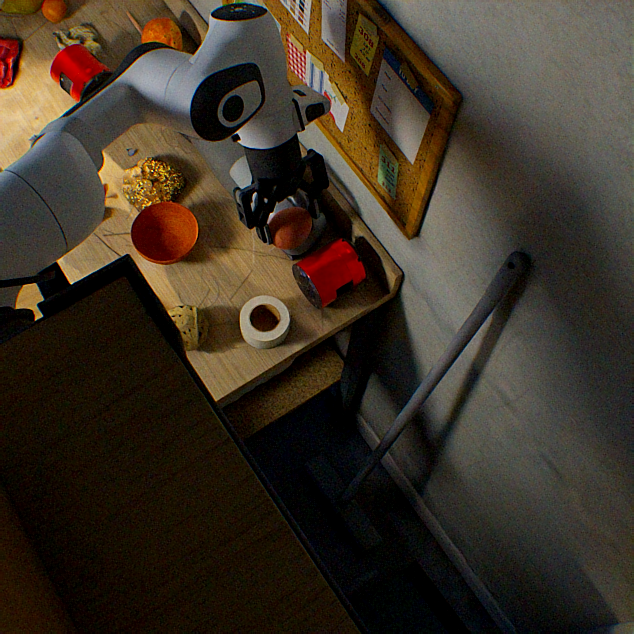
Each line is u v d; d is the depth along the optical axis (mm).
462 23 926
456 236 1213
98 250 1513
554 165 920
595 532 1328
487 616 2123
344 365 1911
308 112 1112
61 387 291
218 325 1470
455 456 1730
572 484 1311
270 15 1015
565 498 1362
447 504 1961
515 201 1028
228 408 1972
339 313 1492
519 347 1225
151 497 278
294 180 1180
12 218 835
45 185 856
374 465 1807
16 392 289
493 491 1642
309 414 2306
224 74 980
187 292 1491
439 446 1787
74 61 1565
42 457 281
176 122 1006
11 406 287
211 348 1452
